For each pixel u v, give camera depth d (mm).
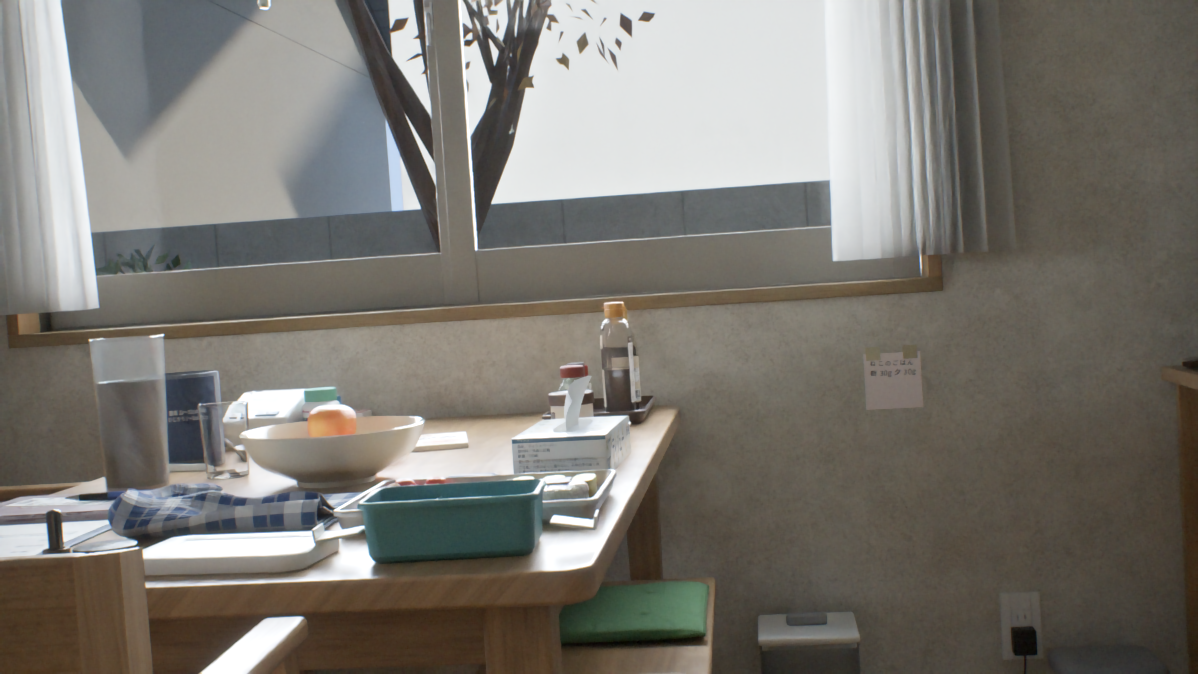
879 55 2411
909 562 2566
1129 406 2509
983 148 2469
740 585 2602
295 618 1167
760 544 2594
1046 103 2499
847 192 2453
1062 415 2523
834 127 2469
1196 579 2479
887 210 2426
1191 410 2466
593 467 1720
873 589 2576
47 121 2676
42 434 2738
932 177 2468
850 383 2561
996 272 2523
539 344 2621
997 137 2448
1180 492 2507
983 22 2442
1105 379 2511
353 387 2664
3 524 1646
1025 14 2495
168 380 2125
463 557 1264
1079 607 2536
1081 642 2539
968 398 2539
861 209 2432
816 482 2577
